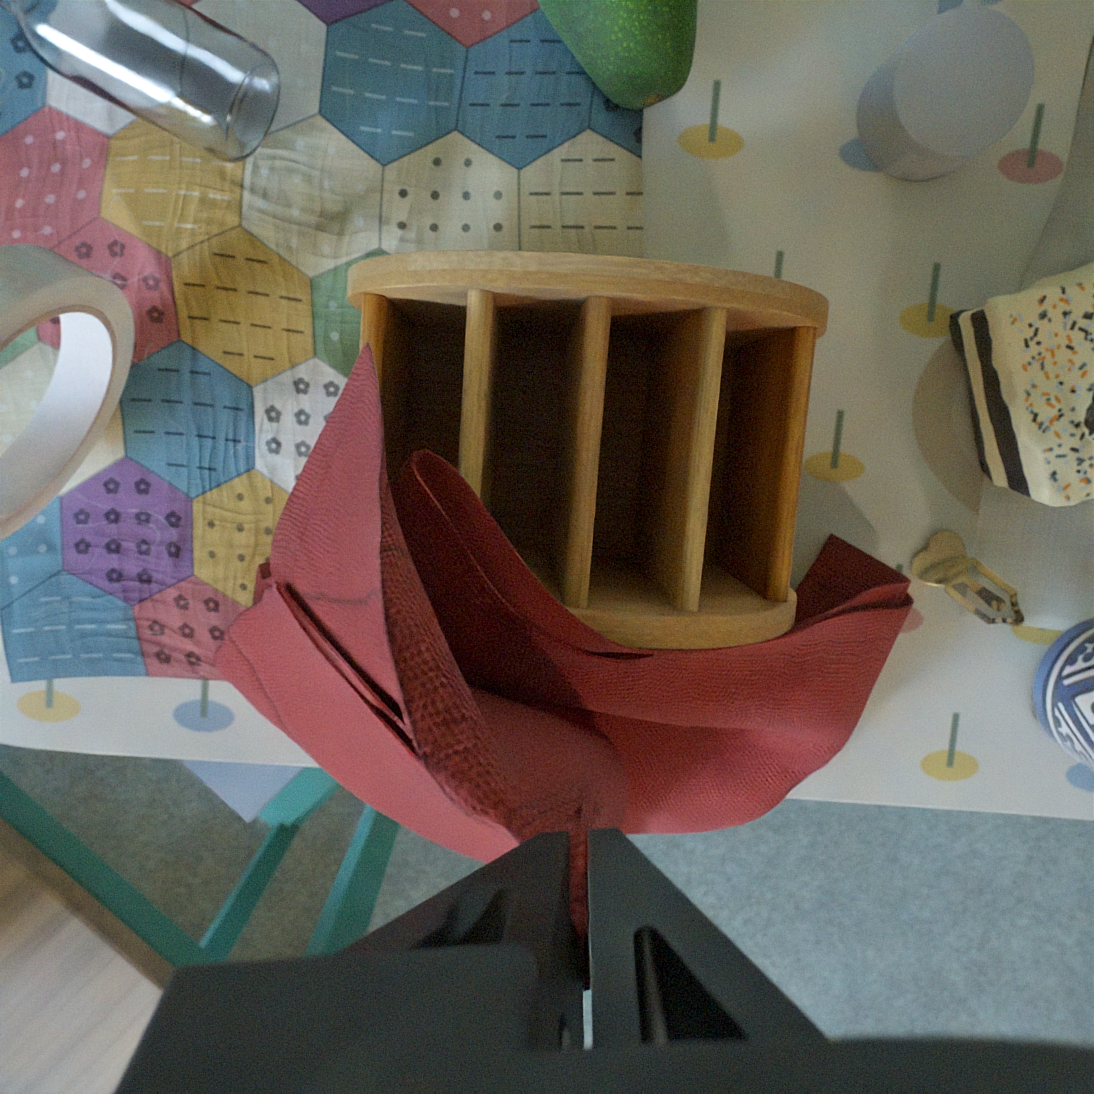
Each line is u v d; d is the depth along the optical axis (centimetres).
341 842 126.1
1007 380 28.9
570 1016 9.5
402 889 127.0
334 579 21.0
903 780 34.3
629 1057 6.2
